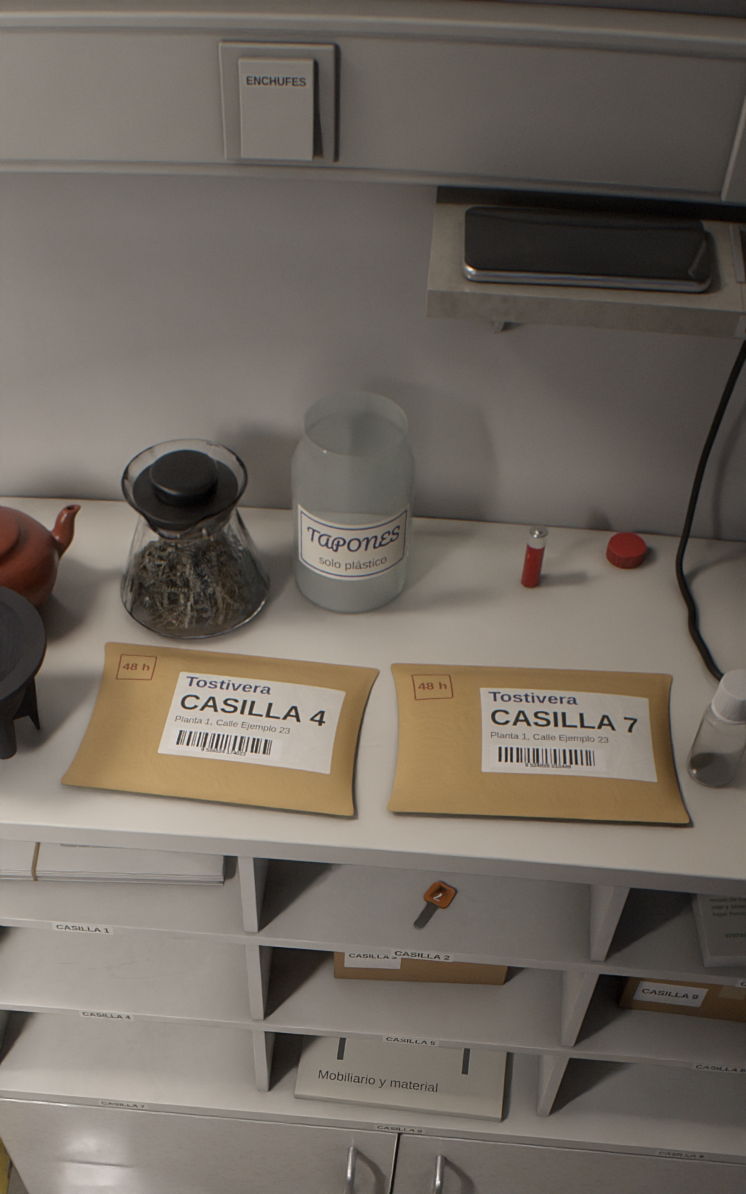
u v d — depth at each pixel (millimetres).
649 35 697
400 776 935
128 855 1104
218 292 901
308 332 922
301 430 996
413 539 1044
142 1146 1438
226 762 937
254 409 984
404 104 747
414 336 916
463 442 990
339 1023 1210
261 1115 1339
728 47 696
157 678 975
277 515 1059
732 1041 1194
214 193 837
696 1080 1337
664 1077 1339
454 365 933
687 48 700
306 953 1243
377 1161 1407
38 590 973
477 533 1046
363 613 1011
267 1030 1220
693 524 1032
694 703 967
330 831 923
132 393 981
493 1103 1319
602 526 1045
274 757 938
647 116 737
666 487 1004
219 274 888
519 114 745
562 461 995
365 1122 1327
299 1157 1420
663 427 958
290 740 944
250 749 940
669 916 1083
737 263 770
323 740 945
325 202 835
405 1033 1204
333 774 934
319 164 785
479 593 1018
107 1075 1354
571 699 955
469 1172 1407
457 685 967
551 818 924
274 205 840
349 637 1000
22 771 953
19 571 959
